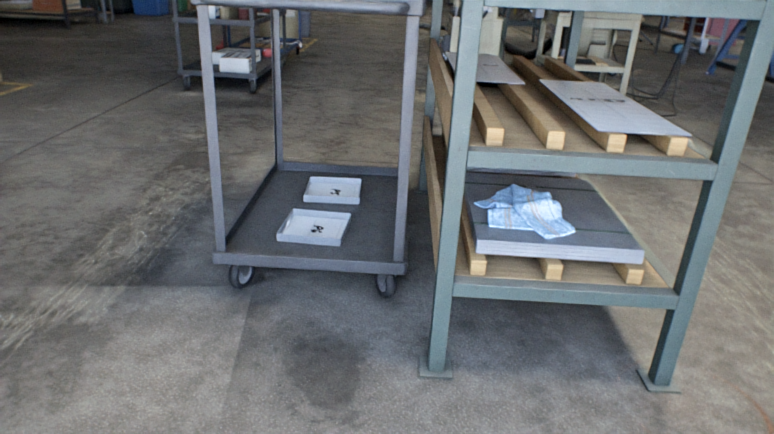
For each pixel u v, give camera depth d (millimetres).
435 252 1424
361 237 1831
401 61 6140
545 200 1466
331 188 2209
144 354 1442
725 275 1975
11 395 1289
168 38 6995
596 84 1758
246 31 8057
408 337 1560
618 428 1280
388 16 11644
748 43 1106
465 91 1144
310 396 1330
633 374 1458
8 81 4323
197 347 1478
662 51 8048
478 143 1249
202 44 1399
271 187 2200
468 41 1106
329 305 1688
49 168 2640
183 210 2272
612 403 1355
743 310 1768
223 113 3726
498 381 1409
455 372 1433
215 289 1741
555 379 1426
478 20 1090
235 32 7887
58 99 3872
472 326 1622
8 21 7861
